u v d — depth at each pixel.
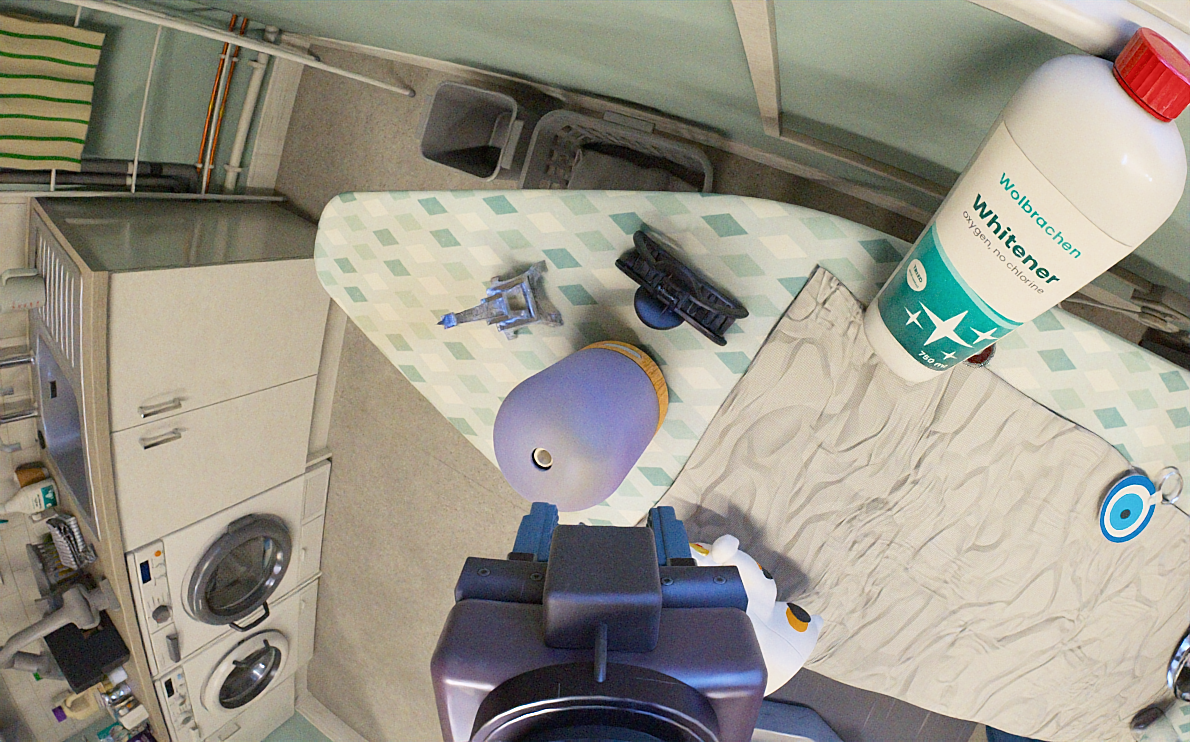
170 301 1.024
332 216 0.529
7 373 1.027
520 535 0.195
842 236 0.359
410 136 1.570
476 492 1.582
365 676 1.924
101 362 0.870
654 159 1.306
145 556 1.076
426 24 0.859
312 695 2.130
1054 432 0.304
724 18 0.406
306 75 1.730
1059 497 0.303
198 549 1.268
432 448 1.629
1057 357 0.304
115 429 0.949
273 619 1.687
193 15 1.280
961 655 0.332
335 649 1.977
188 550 1.231
